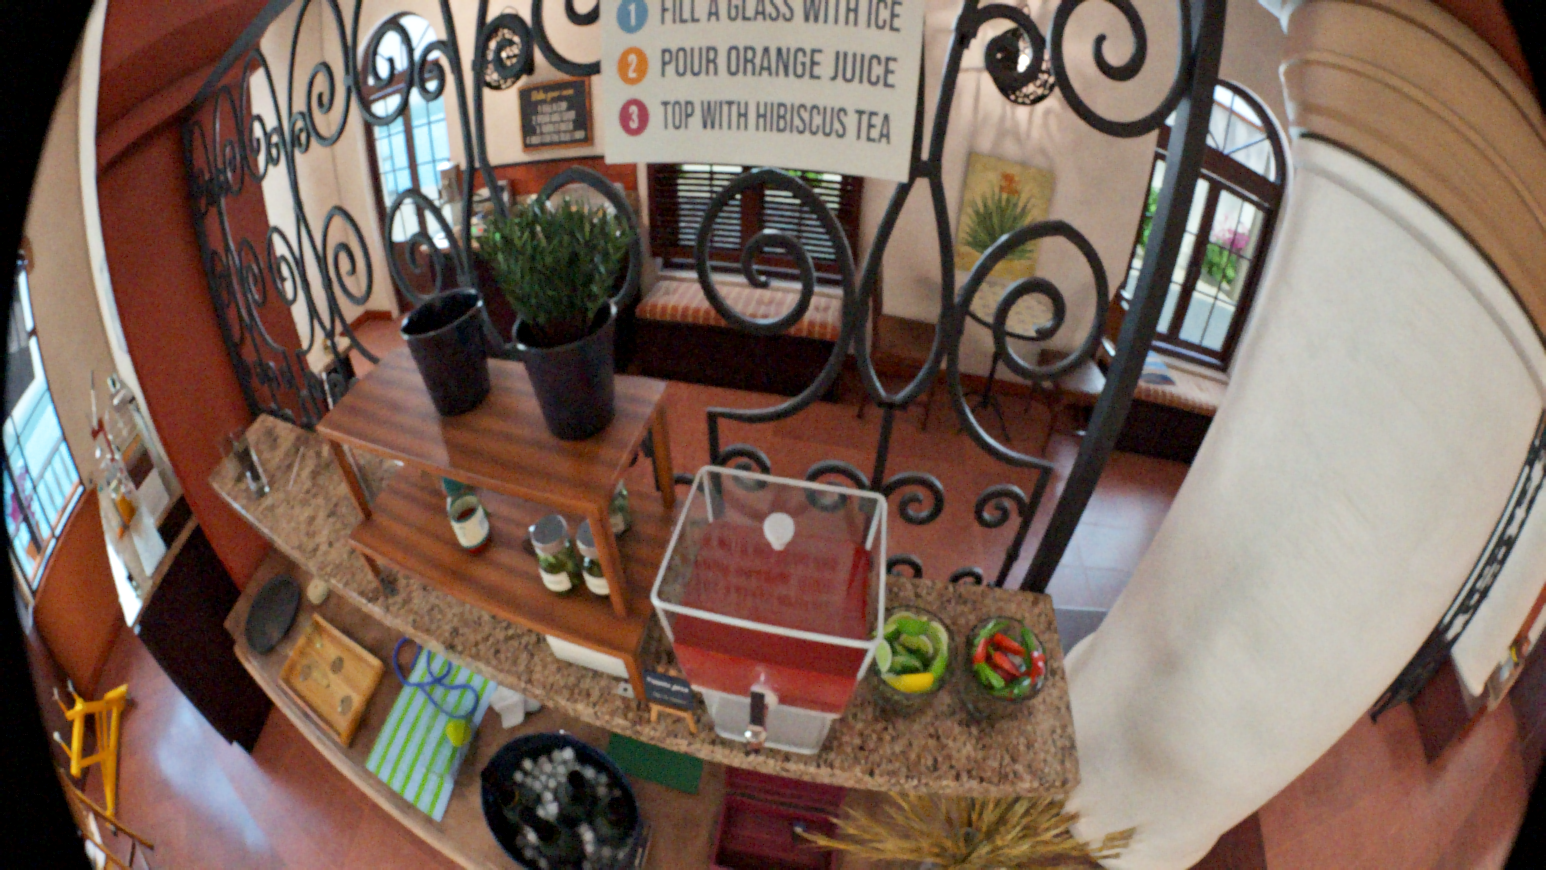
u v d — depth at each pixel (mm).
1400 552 332
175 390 742
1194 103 425
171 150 488
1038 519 2636
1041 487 790
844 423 3167
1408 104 178
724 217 3159
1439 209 187
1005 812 756
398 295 4016
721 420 3117
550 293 514
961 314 660
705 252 672
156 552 715
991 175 2734
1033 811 685
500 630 759
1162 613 871
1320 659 474
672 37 512
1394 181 263
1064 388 2778
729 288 3357
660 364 3324
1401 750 1035
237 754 998
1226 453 739
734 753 666
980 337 3354
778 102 545
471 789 935
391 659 1131
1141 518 2657
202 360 876
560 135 2963
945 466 2925
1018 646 697
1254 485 636
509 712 1108
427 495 783
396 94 2902
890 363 2965
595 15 503
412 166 3277
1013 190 2753
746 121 562
